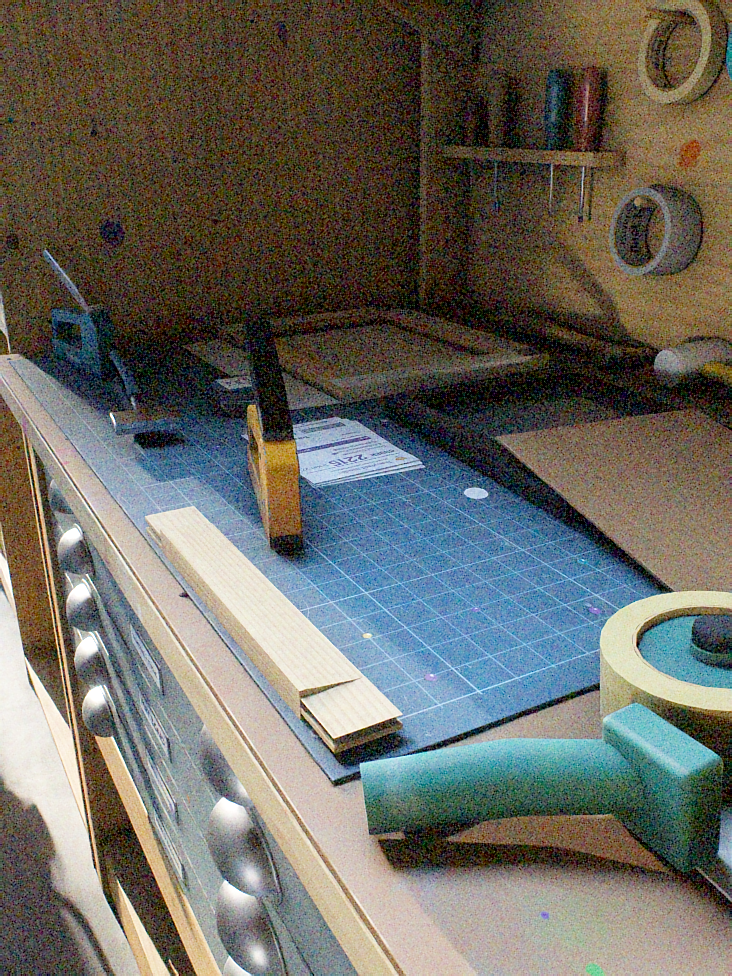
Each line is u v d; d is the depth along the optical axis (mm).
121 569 676
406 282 1504
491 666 520
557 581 613
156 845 1024
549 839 401
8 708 2022
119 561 677
